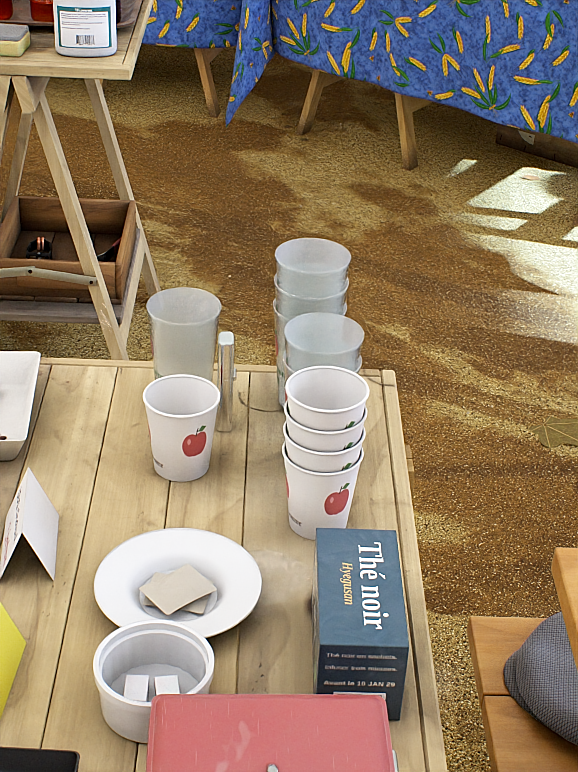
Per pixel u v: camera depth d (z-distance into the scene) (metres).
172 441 1.201
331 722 0.886
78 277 2.438
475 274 3.244
